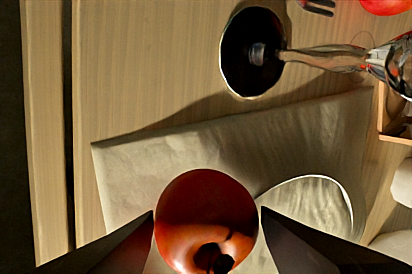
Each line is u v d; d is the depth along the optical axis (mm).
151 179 221
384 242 456
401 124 411
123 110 199
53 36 189
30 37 182
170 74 211
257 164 260
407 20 363
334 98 305
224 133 242
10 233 862
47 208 214
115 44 186
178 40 208
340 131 317
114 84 192
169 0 197
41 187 208
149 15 193
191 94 224
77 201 204
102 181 203
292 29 263
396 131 395
